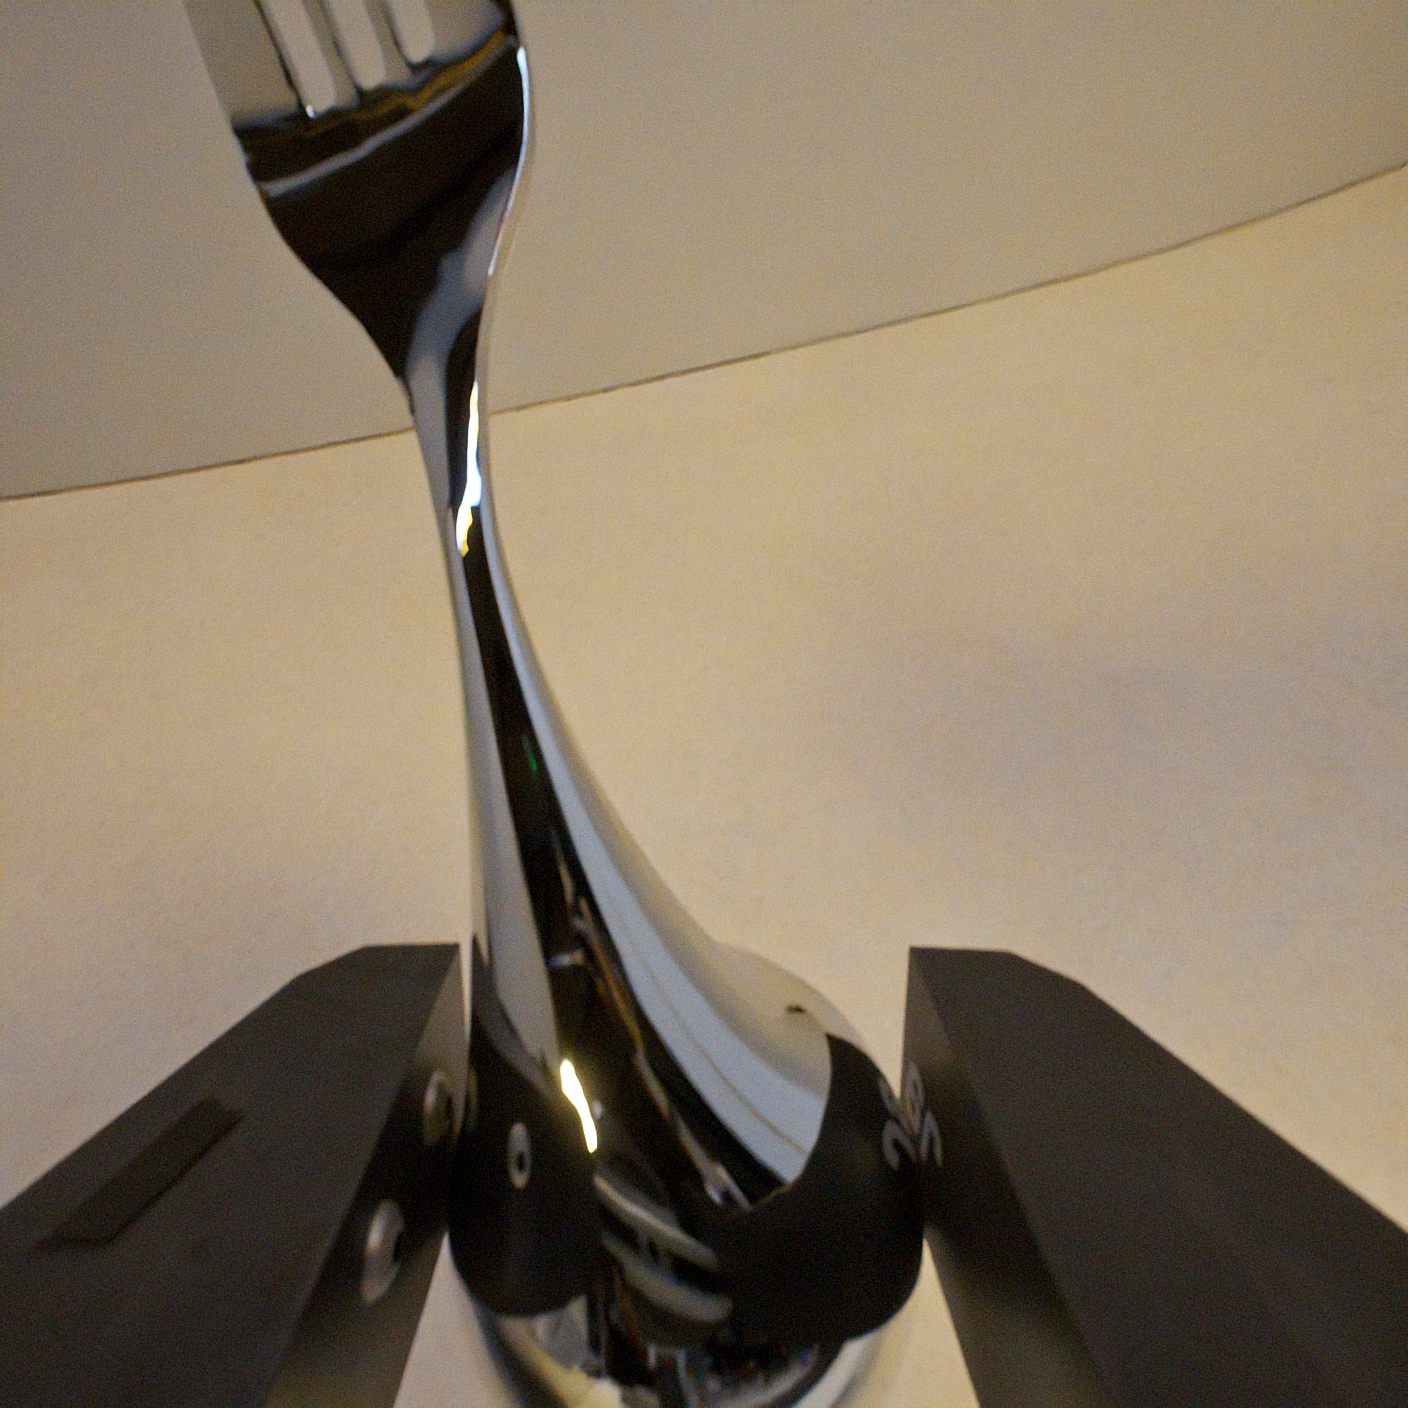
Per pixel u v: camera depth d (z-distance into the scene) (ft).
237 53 0.322
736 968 0.287
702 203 1.570
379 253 0.316
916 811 1.012
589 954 0.252
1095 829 0.986
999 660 1.169
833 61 1.508
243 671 1.230
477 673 0.270
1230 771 1.031
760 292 1.704
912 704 1.124
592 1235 0.243
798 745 1.087
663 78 1.439
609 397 1.706
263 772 1.104
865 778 1.048
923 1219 0.293
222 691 1.206
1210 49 1.731
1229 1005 0.853
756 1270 0.245
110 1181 0.235
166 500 1.526
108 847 1.040
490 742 0.265
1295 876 0.940
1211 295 1.802
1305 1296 0.212
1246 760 1.041
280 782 1.091
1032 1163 0.234
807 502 1.438
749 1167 0.250
